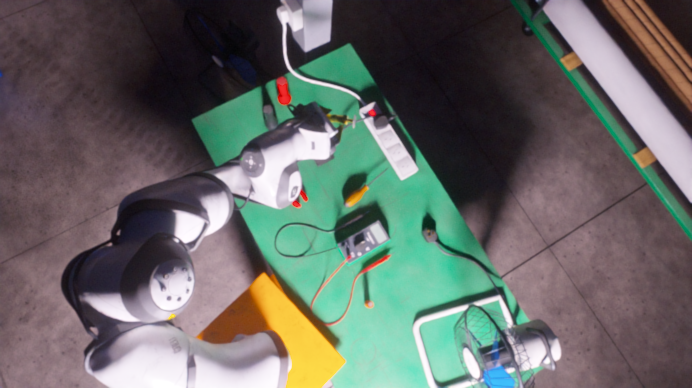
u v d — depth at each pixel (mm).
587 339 1956
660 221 2124
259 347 727
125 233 579
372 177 1251
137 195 586
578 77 2121
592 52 2006
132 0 2249
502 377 932
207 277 1919
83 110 2080
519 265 2031
